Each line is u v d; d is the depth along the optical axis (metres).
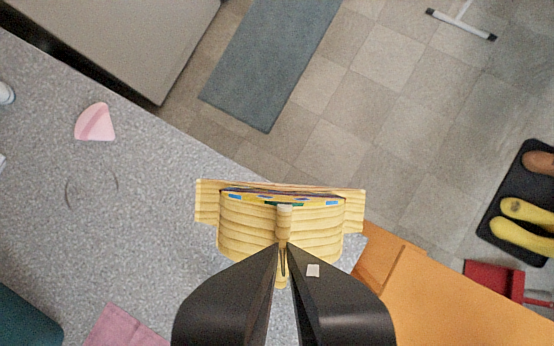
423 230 1.219
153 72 1.181
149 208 0.397
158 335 0.377
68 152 0.417
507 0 1.283
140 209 0.398
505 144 1.223
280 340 0.363
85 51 0.863
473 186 1.218
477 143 1.234
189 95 1.383
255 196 0.173
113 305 0.387
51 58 0.436
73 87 0.427
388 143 1.270
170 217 0.393
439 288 0.400
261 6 1.388
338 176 1.276
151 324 0.381
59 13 0.744
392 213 1.238
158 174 0.401
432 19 1.307
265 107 1.334
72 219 0.406
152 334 0.378
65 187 0.412
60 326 0.387
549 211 1.175
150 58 1.124
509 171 1.194
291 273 0.121
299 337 0.100
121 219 0.399
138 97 1.407
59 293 0.397
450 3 1.307
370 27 1.331
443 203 1.222
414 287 0.404
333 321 0.063
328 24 1.346
